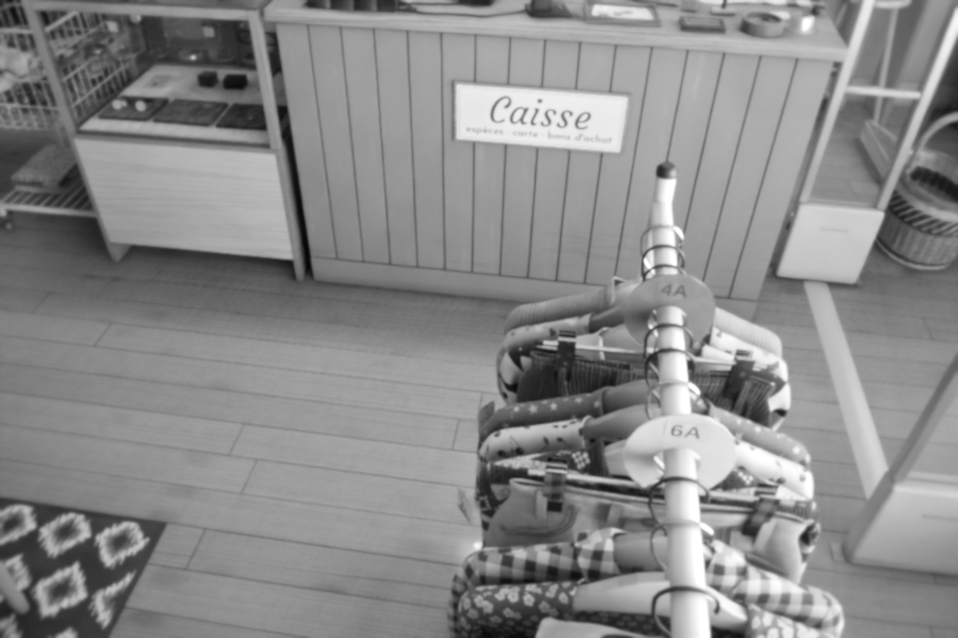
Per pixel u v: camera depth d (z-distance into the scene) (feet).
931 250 9.037
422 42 6.566
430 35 6.516
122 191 8.039
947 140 11.398
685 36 6.149
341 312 8.095
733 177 6.956
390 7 6.437
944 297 8.436
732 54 6.240
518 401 3.010
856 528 5.713
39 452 6.582
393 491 6.339
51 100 8.028
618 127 6.786
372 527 6.064
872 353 7.709
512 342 3.057
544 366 2.838
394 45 6.620
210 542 5.936
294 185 7.940
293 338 7.769
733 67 6.308
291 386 7.248
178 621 5.429
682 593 1.685
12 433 6.741
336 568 5.782
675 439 1.978
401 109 7.007
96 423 6.852
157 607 5.506
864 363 7.596
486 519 2.640
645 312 2.477
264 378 7.325
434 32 6.494
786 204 7.051
